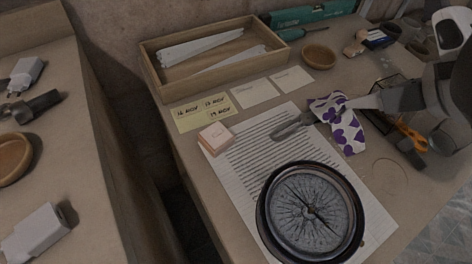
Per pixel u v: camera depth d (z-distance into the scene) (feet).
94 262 0.673
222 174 1.232
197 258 3.272
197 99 1.521
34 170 0.828
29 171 0.823
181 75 1.603
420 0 3.291
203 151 1.302
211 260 3.270
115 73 1.785
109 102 1.843
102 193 0.804
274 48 1.813
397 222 1.129
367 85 1.724
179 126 1.389
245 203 1.150
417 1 3.270
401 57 1.999
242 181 1.216
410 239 1.079
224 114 1.460
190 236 3.444
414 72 1.886
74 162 0.863
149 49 1.662
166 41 1.685
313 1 2.255
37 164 0.843
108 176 0.910
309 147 1.361
